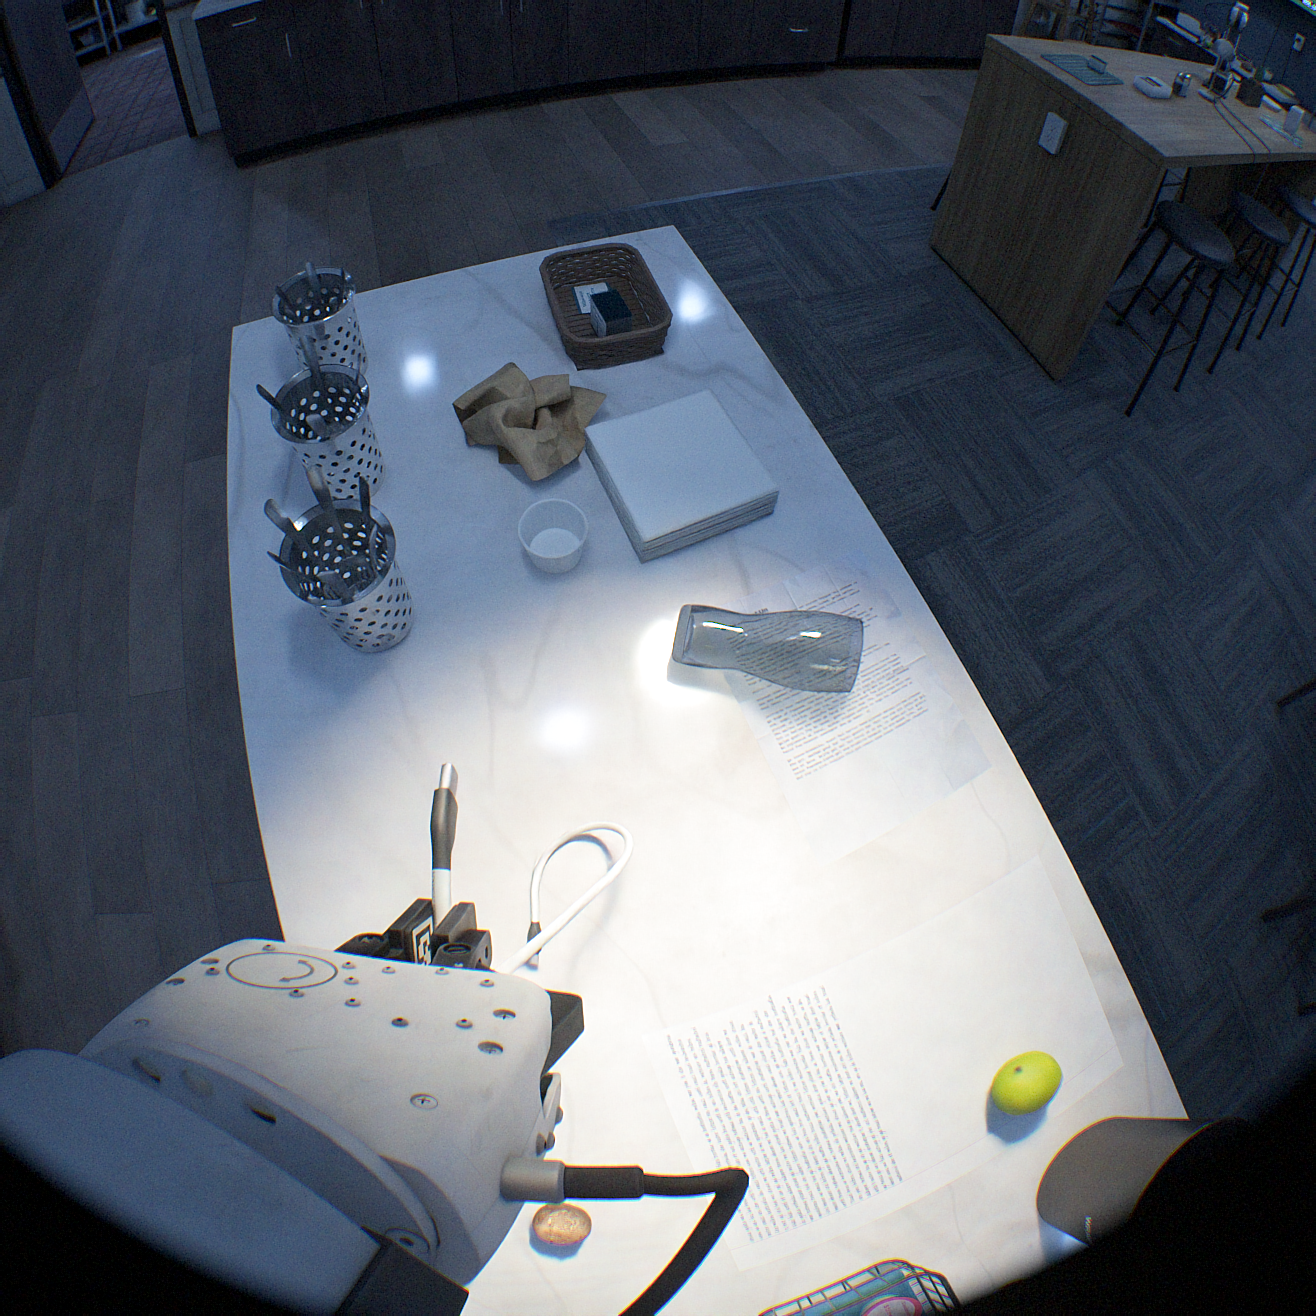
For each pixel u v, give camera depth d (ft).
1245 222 6.238
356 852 1.752
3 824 3.428
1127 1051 1.085
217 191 9.583
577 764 2.006
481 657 2.247
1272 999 2.226
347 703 2.097
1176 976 2.765
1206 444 6.458
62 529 5.492
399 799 1.889
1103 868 3.600
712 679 2.209
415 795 1.903
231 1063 0.214
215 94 8.863
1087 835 3.820
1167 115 5.683
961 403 6.864
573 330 3.292
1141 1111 0.885
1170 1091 0.899
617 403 3.021
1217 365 7.406
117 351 7.199
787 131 10.741
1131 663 4.782
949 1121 1.077
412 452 2.822
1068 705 4.607
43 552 5.287
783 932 1.616
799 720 2.101
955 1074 1.197
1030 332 7.300
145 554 5.422
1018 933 1.505
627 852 1.606
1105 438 6.540
